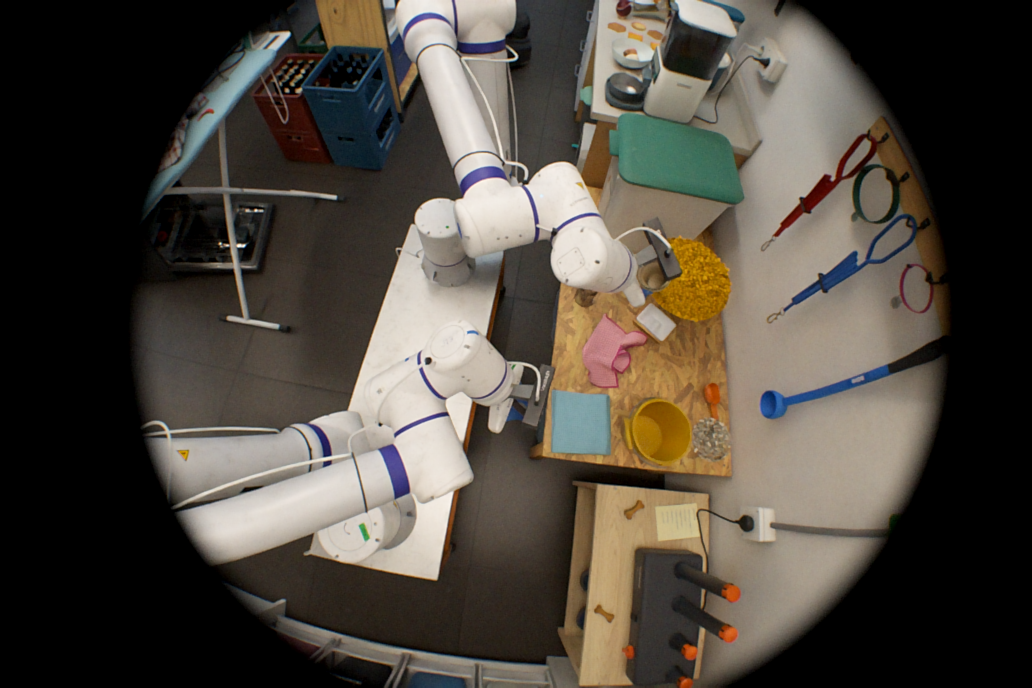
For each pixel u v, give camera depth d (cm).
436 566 97.9
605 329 117.4
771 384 96.8
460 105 62.2
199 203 167.0
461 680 105.9
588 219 59.1
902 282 57.0
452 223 110.6
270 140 205.7
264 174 194.9
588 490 143.1
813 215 88.8
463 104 62.5
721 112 125.8
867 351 67.7
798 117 96.9
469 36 76.6
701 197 99.5
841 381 69.2
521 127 232.9
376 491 50.8
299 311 165.8
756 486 94.4
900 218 57.5
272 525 42.3
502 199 57.9
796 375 87.8
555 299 185.4
